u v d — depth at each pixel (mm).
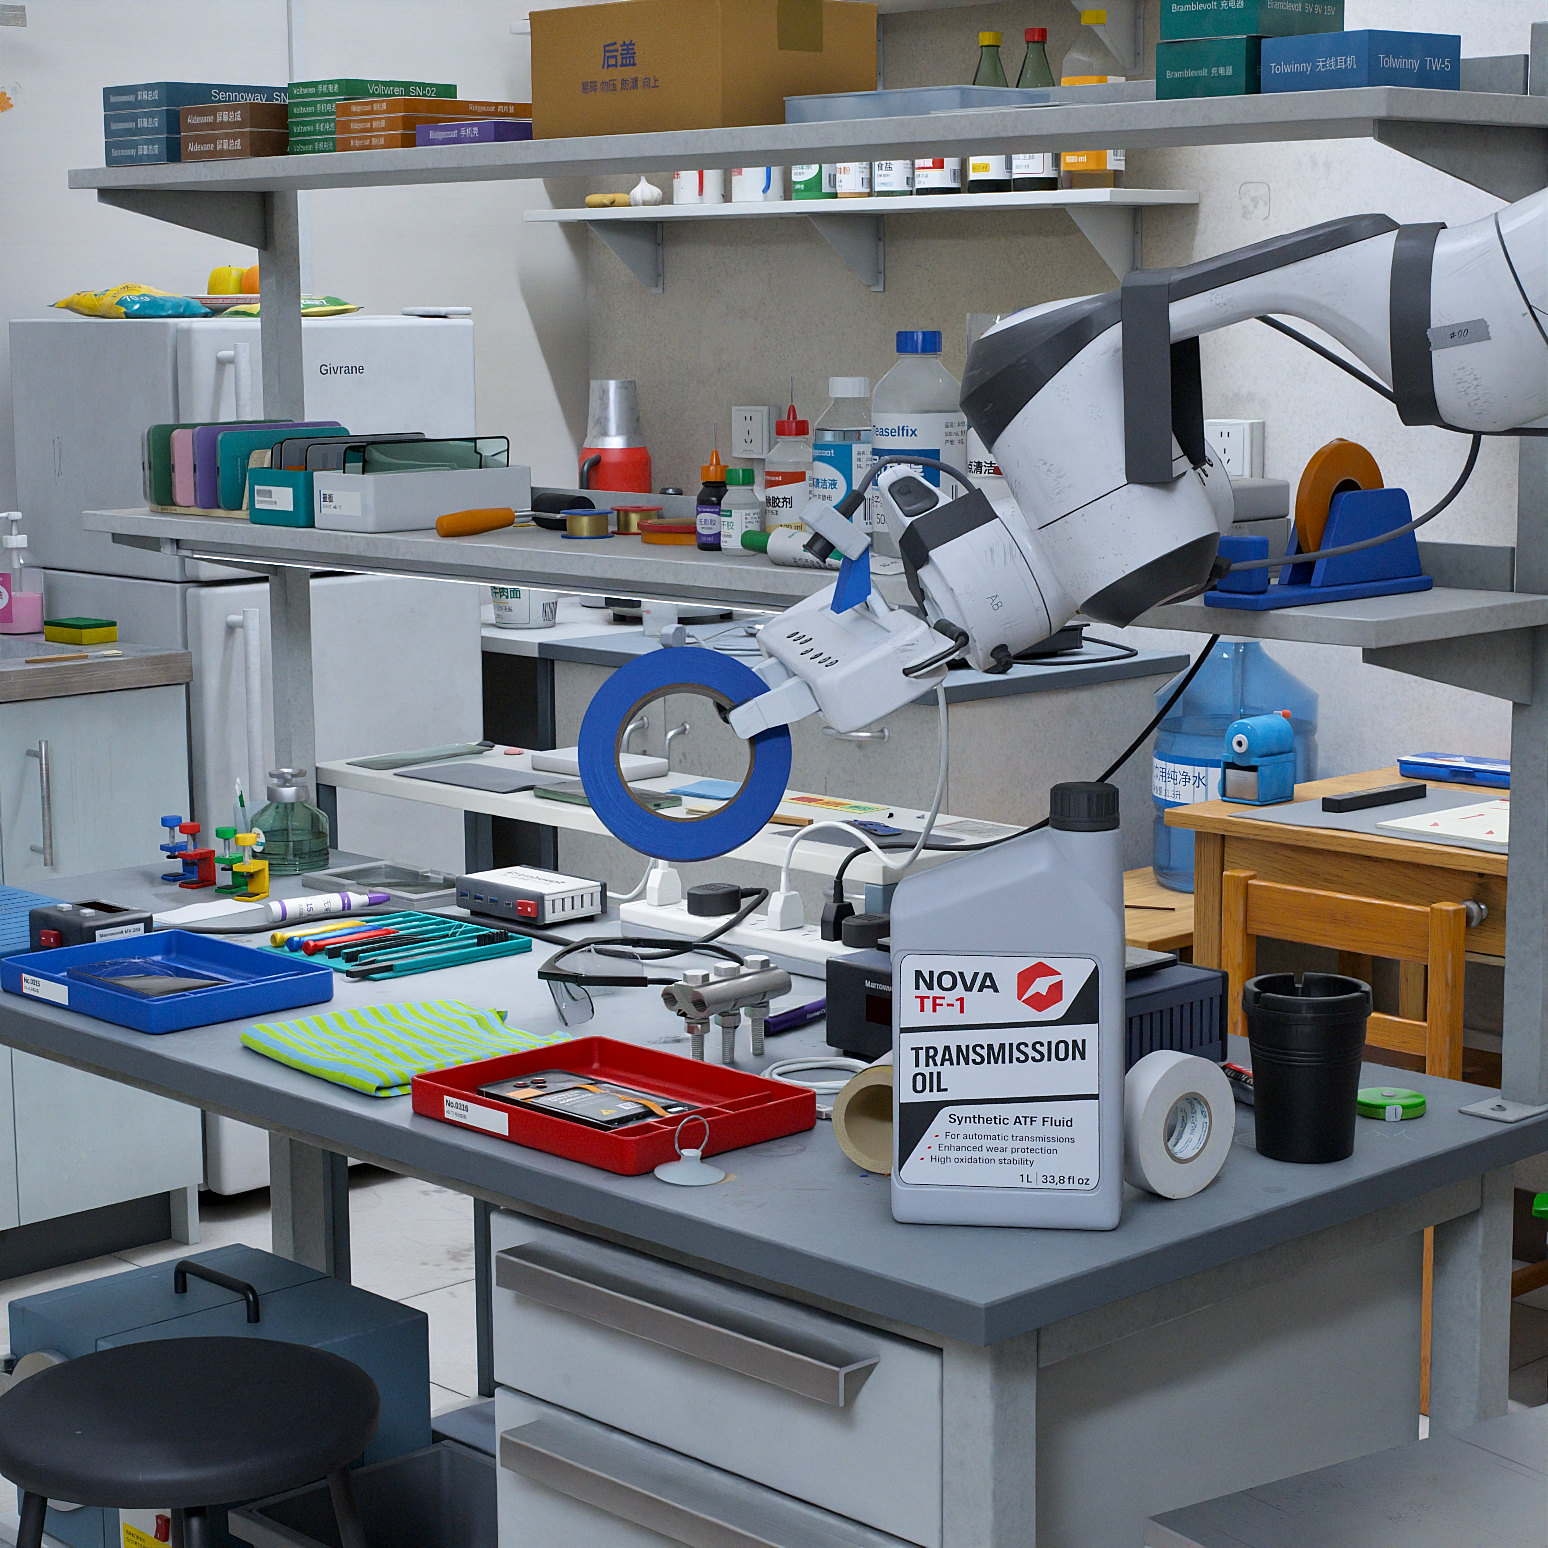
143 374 4448
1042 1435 1882
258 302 4747
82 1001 2429
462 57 5283
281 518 2761
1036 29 4527
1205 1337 1984
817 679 1750
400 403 4603
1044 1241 1835
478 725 4768
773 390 5212
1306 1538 1730
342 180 2776
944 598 1817
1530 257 1615
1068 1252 1814
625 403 5298
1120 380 1729
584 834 4836
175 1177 4394
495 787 3009
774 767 1820
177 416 4416
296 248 3075
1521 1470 1826
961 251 4873
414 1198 4666
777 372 5200
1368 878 3791
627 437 5302
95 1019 2419
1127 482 1722
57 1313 2895
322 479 2710
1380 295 1652
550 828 4909
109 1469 2274
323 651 4554
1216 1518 1759
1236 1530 1742
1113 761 4526
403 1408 2881
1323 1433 2086
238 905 2857
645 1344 2005
